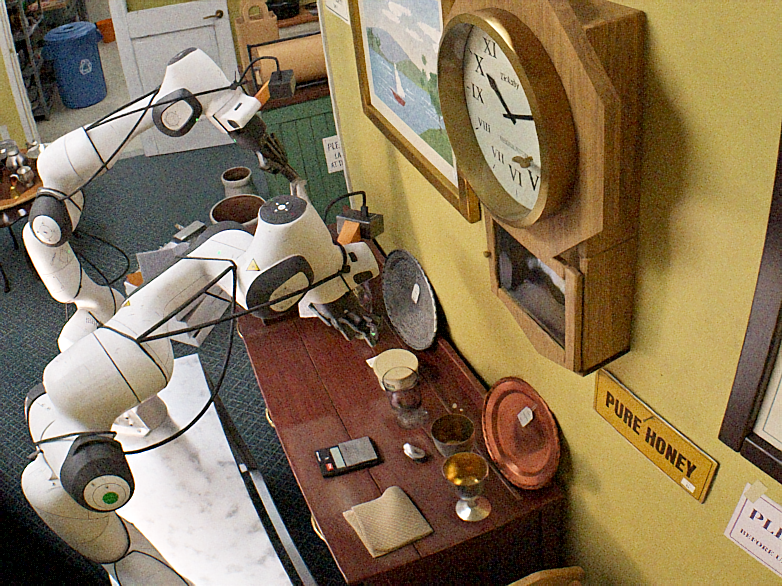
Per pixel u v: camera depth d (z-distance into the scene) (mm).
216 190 3748
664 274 609
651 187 609
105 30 7121
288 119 2834
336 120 1769
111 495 454
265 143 1219
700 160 541
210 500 979
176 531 864
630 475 725
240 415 1967
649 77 587
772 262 447
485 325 1096
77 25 5157
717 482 555
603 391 746
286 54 2812
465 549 846
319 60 2877
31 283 2572
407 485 939
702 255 553
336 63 1672
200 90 1130
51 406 523
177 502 950
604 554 845
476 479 883
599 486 815
